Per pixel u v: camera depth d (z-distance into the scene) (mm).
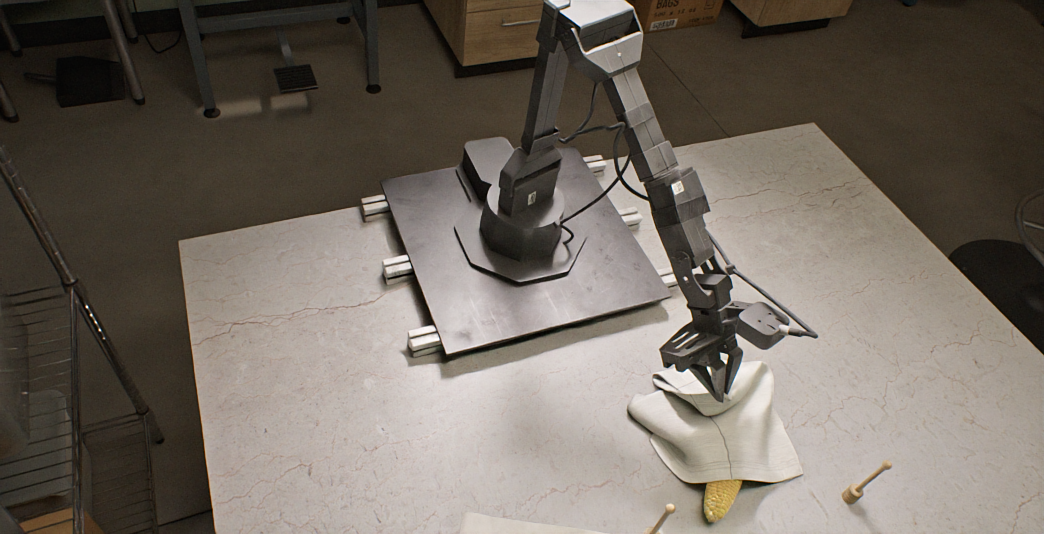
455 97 2785
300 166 2450
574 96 2864
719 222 1321
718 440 961
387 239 1214
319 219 1229
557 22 835
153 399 1834
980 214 2636
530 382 1058
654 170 854
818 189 1411
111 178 2329
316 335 1075
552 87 963
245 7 2935
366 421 991
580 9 832
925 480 1014
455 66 2826
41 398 1401
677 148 1451
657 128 866
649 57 3106
